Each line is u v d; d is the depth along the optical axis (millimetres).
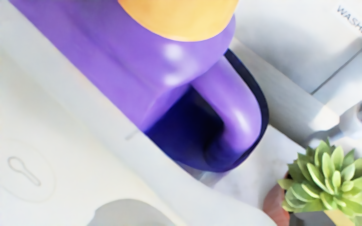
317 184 362
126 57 168
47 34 180
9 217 78
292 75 431
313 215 103
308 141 482
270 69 447
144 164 71
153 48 164
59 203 73
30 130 65
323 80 417
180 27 150
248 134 216
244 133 215
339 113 454
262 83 476
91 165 67
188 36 157
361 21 331
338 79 406
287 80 451
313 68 407
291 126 532
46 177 71
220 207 86
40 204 74
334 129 402
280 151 460
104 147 65
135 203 71
